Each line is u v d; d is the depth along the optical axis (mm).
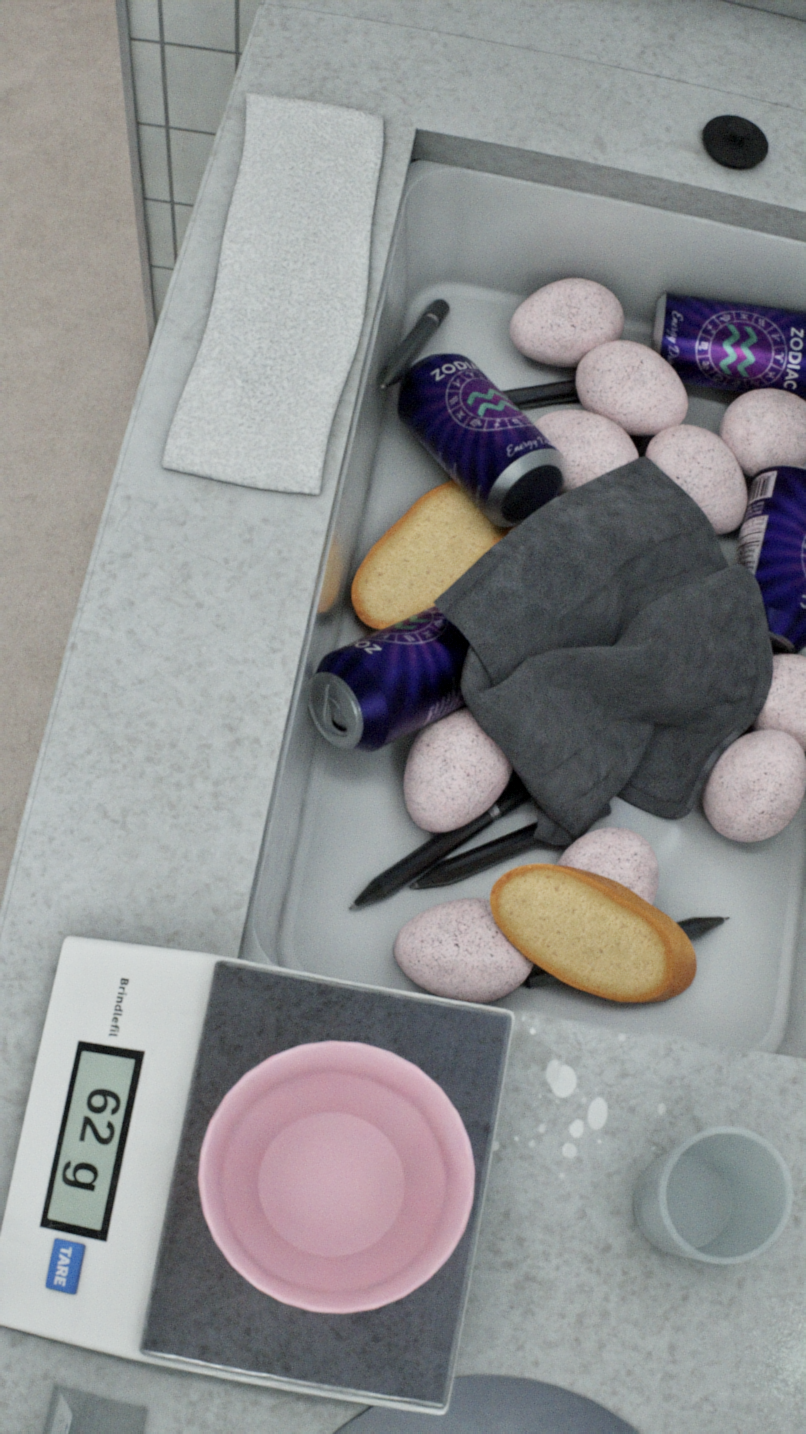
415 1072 630
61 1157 702
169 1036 711
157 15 1128
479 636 880
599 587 914
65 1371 691
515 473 930
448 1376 654
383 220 914
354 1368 652
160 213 1373
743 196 944
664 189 953
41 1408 684
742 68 982
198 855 780
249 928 800
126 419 1868
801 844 953
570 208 984
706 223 973
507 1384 704
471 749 898
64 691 802
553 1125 748
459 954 861
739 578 920
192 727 801
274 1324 656
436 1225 646
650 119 959
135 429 855
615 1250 730
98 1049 718
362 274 894
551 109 955
